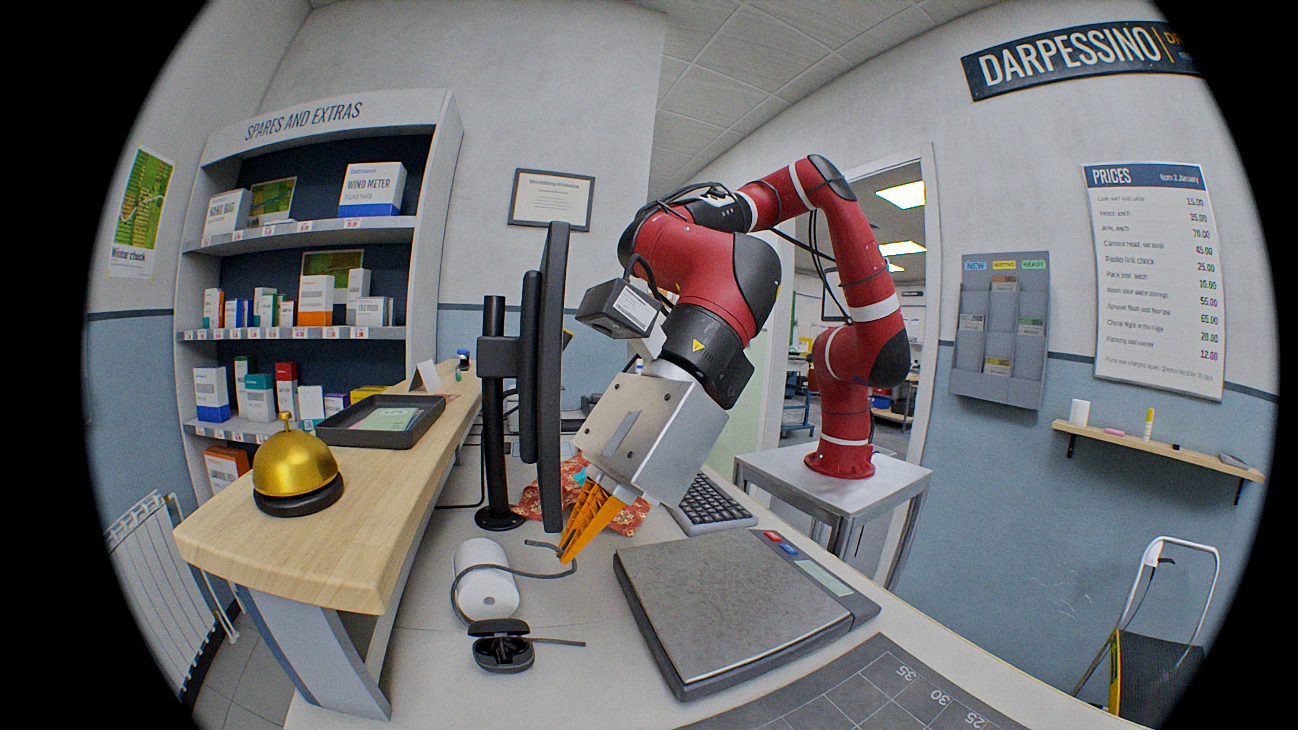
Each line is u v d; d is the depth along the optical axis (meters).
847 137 1.645
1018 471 0.915
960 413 1.174
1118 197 0.473
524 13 1.016
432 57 0.909
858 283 0.628
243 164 0.570
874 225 4.382
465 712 0.183
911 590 1.262
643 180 1.372
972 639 0.910
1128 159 0.384
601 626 0.334
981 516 1.031
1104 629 0.390
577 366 1.369
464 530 0.473
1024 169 0.816
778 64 1.619
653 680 0.265
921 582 1.224
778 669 0.279
